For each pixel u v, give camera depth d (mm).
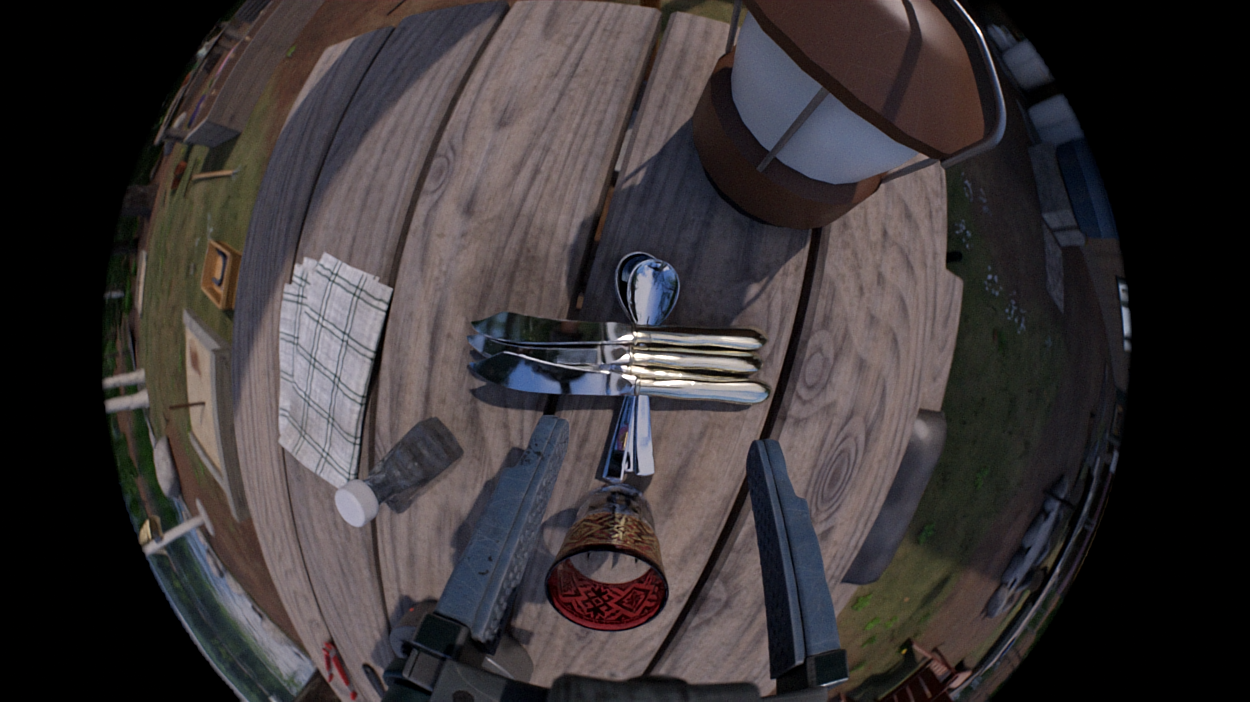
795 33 68
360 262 250
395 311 250
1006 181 811
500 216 240
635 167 233
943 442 473
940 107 59
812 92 93
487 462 254
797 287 233
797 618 70
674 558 253
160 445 1151
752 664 261
